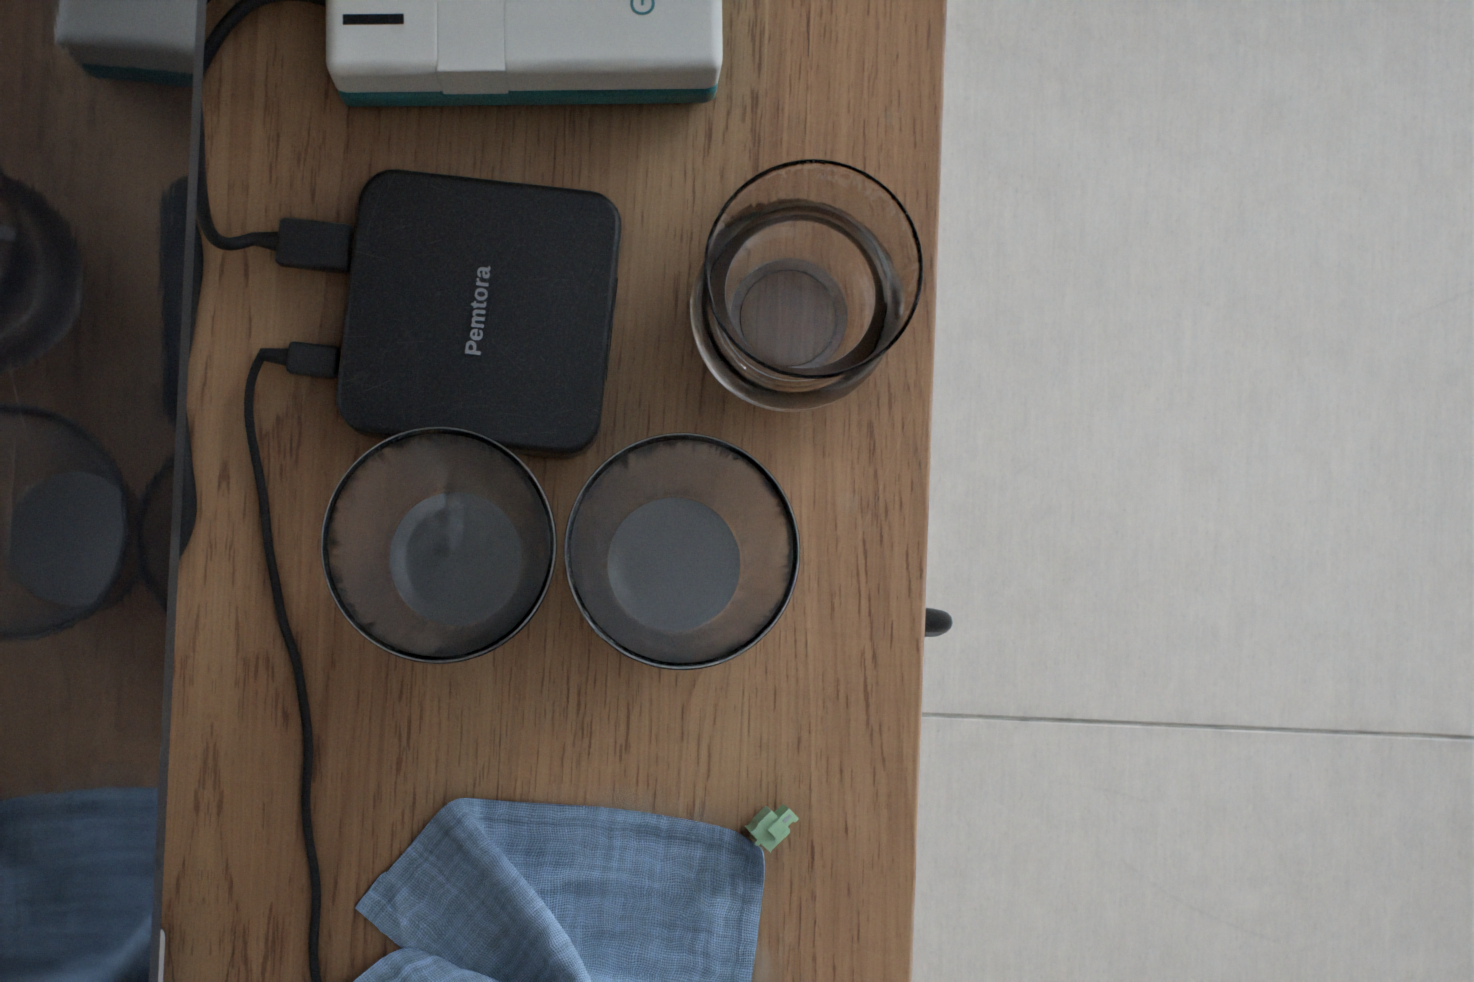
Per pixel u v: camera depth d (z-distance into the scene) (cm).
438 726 77.8
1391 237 130.8
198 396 78.3
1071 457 130.3
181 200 40.2
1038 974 129.1
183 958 77.5
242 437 78.2
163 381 39.2
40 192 30.4
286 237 76.8
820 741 77.8
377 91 75.9
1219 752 129.6
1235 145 131.1
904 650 77.9
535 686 77.9
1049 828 129.5
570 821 77.5
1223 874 129.4
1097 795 129.6
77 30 32.1
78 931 34.5
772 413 78.2
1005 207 130.9
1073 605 130.0
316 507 78.1
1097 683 129.8
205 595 78.0
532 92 76.6
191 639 77.9
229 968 77.5
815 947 77.5
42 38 30.2
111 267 34.9
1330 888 129.3
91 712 34.8
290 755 77.8
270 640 77.9
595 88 75.8
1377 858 129.4
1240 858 129.4
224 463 78.2
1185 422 130.4
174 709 77.8
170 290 39.5
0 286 28.7
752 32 78.8
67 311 32.2
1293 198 130.9
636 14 73.5
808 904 77.6
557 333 76.1
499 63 73.5
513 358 76.1
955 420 130.4
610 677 77.9
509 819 77.5
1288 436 130.4
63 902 33.4
